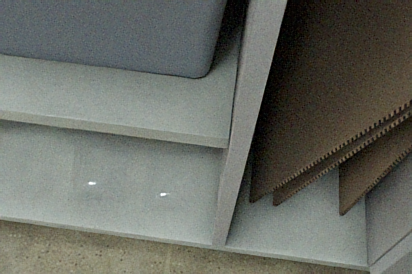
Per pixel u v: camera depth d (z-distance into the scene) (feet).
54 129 2.497
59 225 2.271
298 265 2.509
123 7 1.287
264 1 0.951
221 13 1.287
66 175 2.372
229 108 1.514
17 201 2.300
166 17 1.300
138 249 2.530
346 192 2.256
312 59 2.174
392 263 1.925
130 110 1.502
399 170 1.959
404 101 1.524
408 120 1.758
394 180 1.998
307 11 2.377
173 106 1.513
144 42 1.414
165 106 1.512
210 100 1.527
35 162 2.402
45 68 1.572
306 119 2.056
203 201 2.323
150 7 1.272
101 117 1.487
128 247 2.534
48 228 2.574
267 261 2.516
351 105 1.783
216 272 2.482
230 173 1.591
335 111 1.869
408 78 1.540
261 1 0.952
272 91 2.463
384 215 2.059
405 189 1.874
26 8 1.347
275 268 2.499
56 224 2.265
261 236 2.245
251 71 1.136
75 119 1.483
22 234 2.554
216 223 1.984
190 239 2.230
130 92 1.534
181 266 2.492
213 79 1.567
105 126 1.494
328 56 2.051
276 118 2.324
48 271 2.463
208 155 2.445
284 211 2.308
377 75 1.695
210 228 2.258
